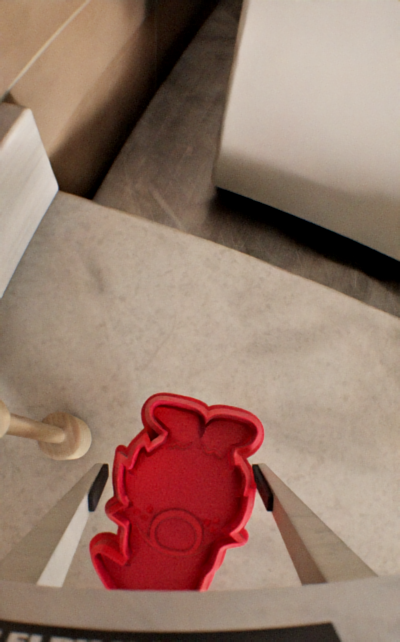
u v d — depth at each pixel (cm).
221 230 32.6
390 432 22.7
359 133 21.3
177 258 23.3
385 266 33.5
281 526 12.6
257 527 21.1
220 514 14.8
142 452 15.0
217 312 23.0
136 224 23.5
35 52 17.4
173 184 33.0
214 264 23.5
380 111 19.3
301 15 15.5
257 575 20.6
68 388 21.5
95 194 32.3
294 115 21.8
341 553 9.6
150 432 15.7
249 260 23.7
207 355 22.5
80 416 21.3
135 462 15.0
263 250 32.7
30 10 15.0
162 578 14.3
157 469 15.0
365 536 21.5
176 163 33.4
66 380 21.5
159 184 32.9
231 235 32.6
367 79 17.7
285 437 22.1
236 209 33.1
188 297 23.0
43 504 20.3
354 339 23.5
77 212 23.3
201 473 15.0
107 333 22.2
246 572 20.6
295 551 10.9
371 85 18.0
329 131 22.1
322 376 22.9
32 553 9.2
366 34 15.3
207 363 22.4
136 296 22.7
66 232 23.0
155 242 23.4
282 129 23.2
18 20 14.7
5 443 20.6
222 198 33.2
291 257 32.8
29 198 20.4
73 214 23.3
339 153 23.4
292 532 11.3
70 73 21.6
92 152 30.2
